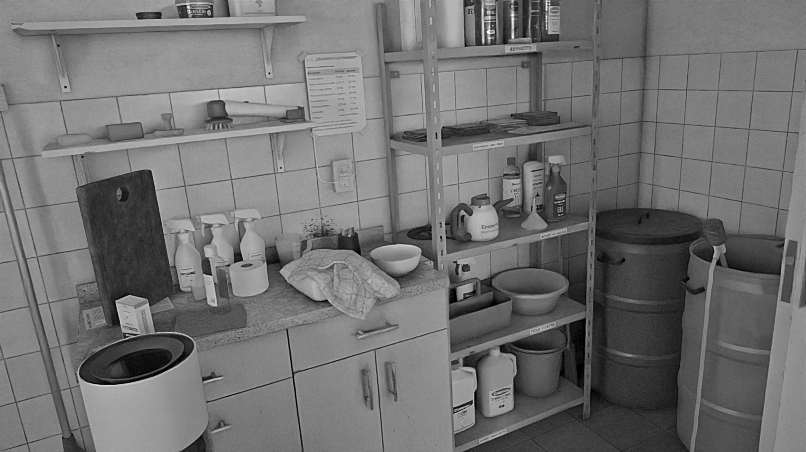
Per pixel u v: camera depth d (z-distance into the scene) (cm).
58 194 173.8
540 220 222.4
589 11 249.8
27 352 179.4
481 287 243.2
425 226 235.5
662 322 243.6
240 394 163.4
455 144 193.9
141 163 182.3
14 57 161.9
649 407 255.7
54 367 183.8
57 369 184.4
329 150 209.6
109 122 175.7
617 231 242.6
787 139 220.1
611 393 261.7
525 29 223.6
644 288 240.5
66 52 167.1
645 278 239.2
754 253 231.3
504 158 246.0
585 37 251.9
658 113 269.4
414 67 218.1
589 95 259.7
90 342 154.5
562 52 248.1
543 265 269.7
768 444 153.9
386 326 180.7
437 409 197.6
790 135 218.8
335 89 205.4
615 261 240.9
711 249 232.4
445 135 208.6
